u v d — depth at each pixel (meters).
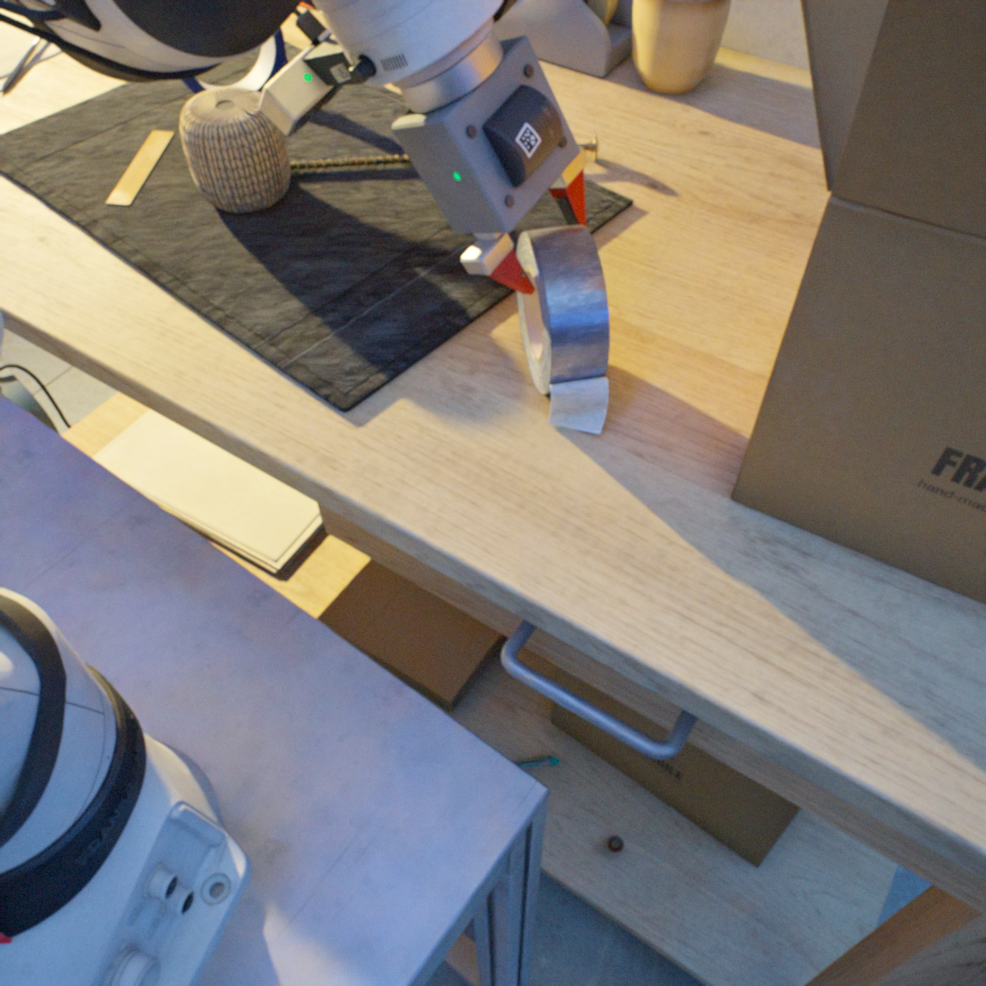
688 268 0.666
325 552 1.349
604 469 0.542
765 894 1.040
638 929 1.017
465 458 0.548
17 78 0.851
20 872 0.398
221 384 0.591
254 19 0.373
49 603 0.649
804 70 0.854
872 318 0.397
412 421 0.569
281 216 0.704
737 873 1.055
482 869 0.530
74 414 1.797
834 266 0.389
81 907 0.429
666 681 0.458
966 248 0.356
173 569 0.666
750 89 0.833
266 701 0.598
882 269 0.379
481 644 1.211
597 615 0.477
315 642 0.626
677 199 0.723
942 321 0.382
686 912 1.028
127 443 1.468
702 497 0.528
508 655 0.538
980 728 0.436
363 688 0.604
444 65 0.449
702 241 0.687
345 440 0.559
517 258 0.530
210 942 0.499
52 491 0.715
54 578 0.662
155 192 0.725
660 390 0.585
